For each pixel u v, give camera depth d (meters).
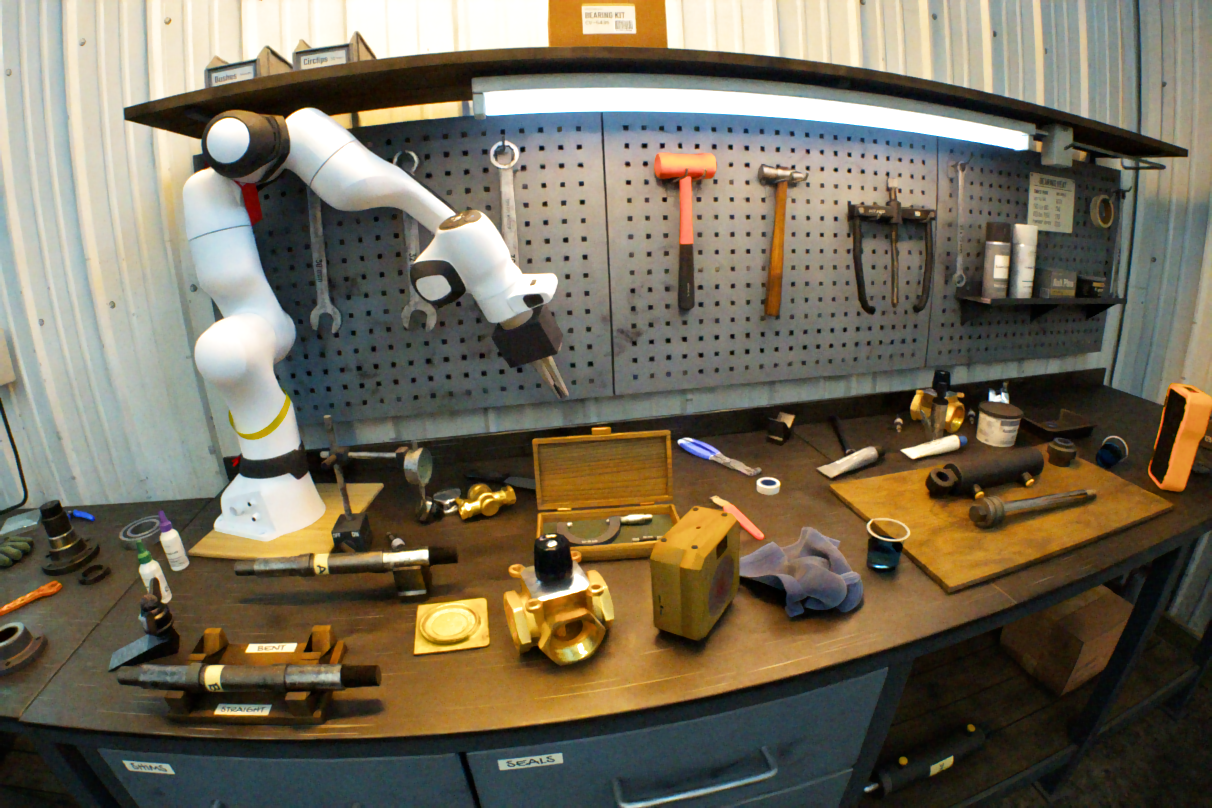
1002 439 1.077
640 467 0.932
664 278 1.140
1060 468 0.930
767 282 1.162
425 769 0.552
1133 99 1.226
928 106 0.916
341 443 1.202
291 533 0.891
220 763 0.514
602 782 0.600
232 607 0.700
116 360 1.045
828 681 0.596
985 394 1.376
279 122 0.710
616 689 0.569
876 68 1.113
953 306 1.271
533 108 0.847
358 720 0.523
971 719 1.112
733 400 1.318
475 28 0.977
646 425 1.236
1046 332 1.353
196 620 0.665
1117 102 1.224
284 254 1.002
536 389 1.172
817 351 1.247
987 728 1.014
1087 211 1.255
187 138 0.941
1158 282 1.340
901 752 1.070
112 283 0.998
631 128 1.034
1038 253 1.268
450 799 0.575
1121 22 1.103
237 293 0.809
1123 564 0.670
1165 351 1.345
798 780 0.671
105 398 1.069
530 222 1.064
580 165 1.072
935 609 0.630
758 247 1.149
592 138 1.030
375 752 0.526
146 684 0.488
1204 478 0.817
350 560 0.718
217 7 0.865
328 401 1.108
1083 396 1.367
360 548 0.829
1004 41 1.123
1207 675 1.137
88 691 0.507
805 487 0.995
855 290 1.214
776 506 0.937
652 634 0.653
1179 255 1.246
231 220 0.754
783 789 0.679
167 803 0.528
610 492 0.933
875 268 1.205
